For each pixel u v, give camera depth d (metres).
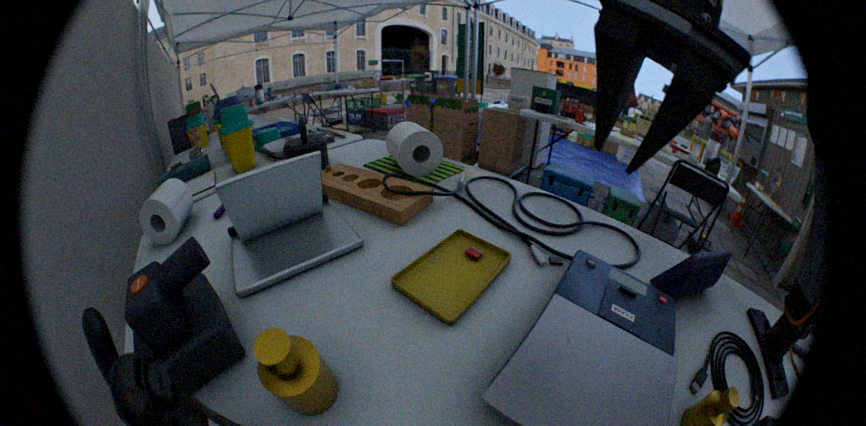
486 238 0.349
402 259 0.310
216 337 0.143
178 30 1.364
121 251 0.298
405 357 0.199
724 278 0.219
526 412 0.120
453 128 2.256
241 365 0.165
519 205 0.431
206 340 0.135
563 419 0.110
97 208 0.212
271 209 0.298
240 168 0.568
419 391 0.171
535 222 0.385
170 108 1.441
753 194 1.357
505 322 0.230
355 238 0.321
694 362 0.132
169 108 1.387
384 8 2.898
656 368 0.120
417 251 0.324
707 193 0.765
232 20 2.034
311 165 0.290
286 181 0.282
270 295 0.245
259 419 0.127
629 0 0.063
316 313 0.233
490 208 0.420
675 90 0.069
